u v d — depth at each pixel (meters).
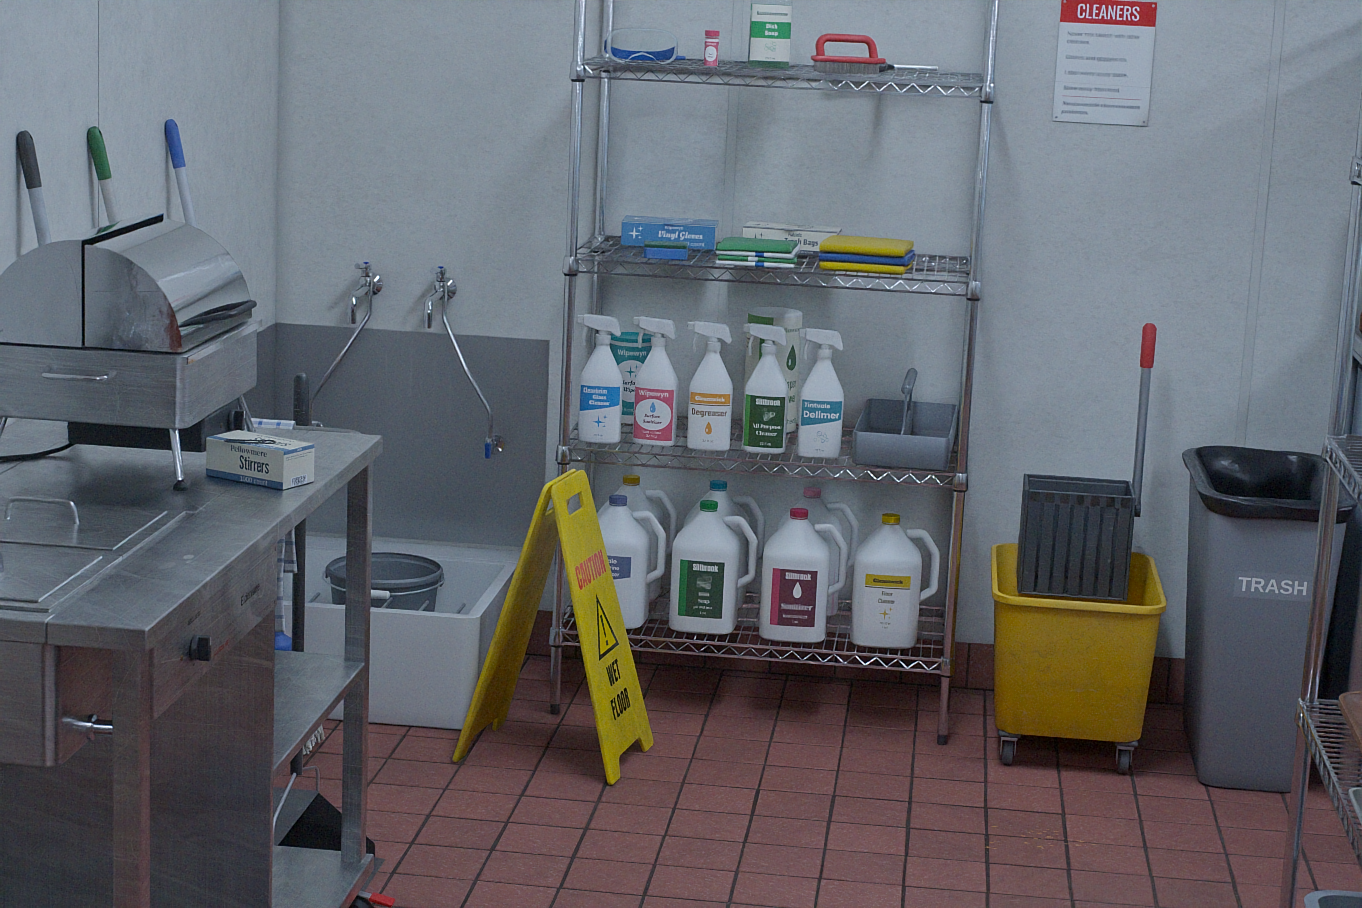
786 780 5.186
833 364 5.772
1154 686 5.828
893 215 5.687
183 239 3.811
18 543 3.256
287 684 3.968
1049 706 5.261
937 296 5.712
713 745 5.389
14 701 2.980
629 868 4.655
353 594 4.082
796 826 4.919
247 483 3.678
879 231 5.698
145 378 3.586
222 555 3.256
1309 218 5.578
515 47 5.711
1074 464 5.753
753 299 5.764
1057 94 5.585
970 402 5.302
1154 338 5.518
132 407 3.598
